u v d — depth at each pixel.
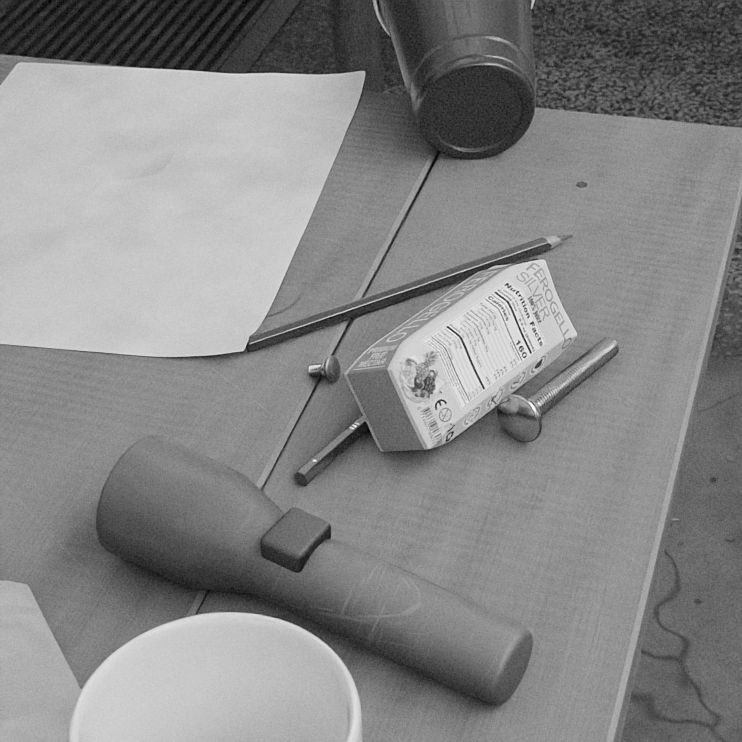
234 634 0.499
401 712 0.587
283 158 0.904
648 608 0.644
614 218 0.842
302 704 0.505
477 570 0.642
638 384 0.732
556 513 0.667
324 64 2.631
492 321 0.694
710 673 1.572
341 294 0.798
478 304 0.696
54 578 0.649
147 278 0.815
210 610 0.632
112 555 0.658
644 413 0.715
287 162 0.901
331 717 0.495
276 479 0.691
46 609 0.636
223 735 0.523
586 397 0.726
